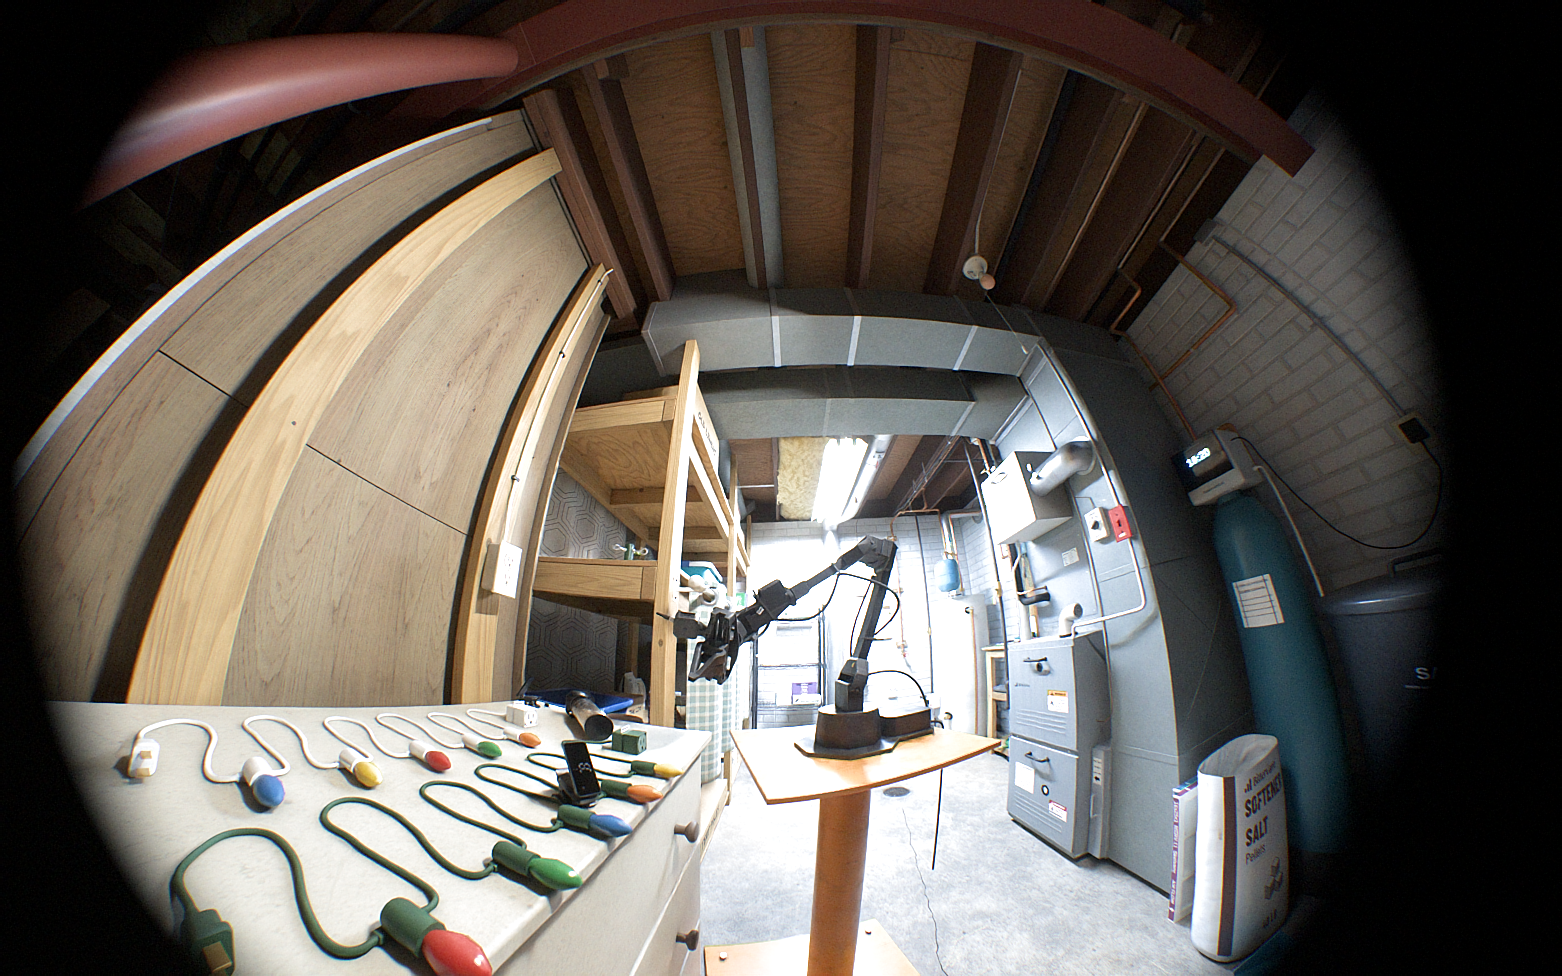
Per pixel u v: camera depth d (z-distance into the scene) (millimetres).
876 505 3582
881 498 3586
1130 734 479
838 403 1547
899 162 790
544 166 608
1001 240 970
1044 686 870
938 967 271
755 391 1585
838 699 609
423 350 467
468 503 627
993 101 415
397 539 430
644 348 1426
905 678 2655
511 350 747
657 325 1181
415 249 342
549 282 864
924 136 671
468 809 161
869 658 2798
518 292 732
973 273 960
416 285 369
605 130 599
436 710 367
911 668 2685
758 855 937
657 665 764
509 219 616
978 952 274
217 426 127
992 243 998
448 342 530
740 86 506
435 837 112
